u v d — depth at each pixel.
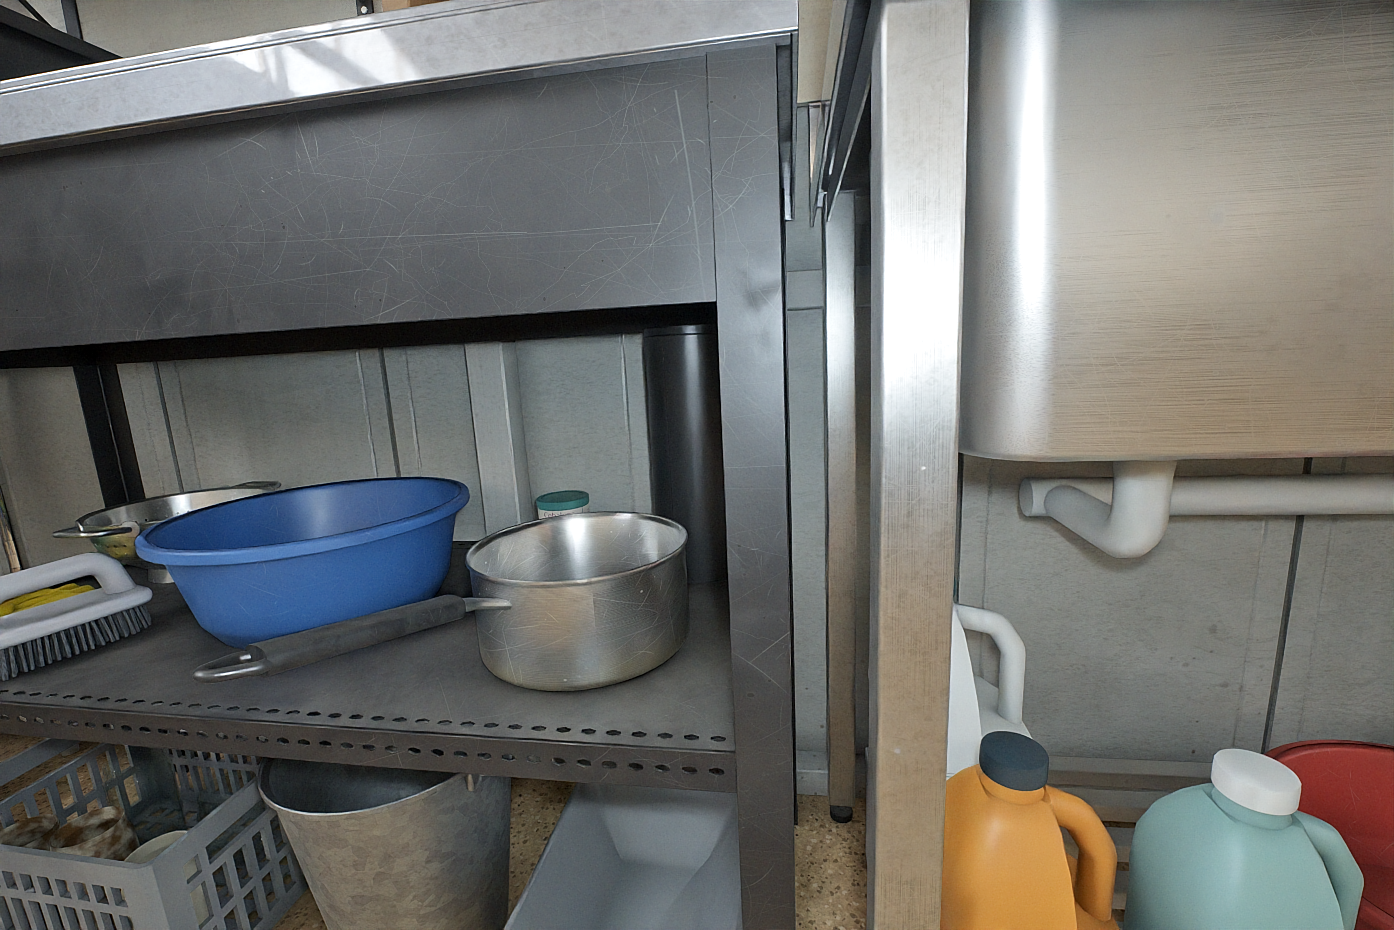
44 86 0.374
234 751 0.478
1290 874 0.363
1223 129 0.268
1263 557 0.816
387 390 0.979
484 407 0.898
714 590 0.686
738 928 0.634
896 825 0.334
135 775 0.951
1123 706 0.885
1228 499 0.603
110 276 0.410
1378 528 0.786
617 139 0.341
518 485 0.924
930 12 0.257
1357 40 0.253
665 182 0.341
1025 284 0.298
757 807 0.406
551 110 0.343
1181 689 0.867
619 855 0.836
